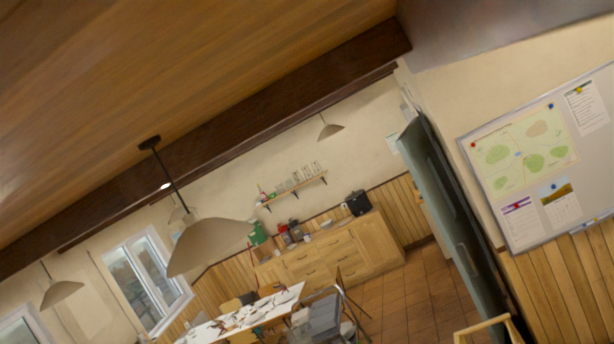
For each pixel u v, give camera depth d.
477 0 0.582
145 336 5.192
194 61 0.912
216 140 1.990
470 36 0.731
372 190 6.596
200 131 1.993
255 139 3.955
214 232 1.539
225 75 1.222
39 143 0.842
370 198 6.626
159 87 0.961
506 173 2.657
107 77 0.709
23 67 0.496
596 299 2.727
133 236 6.028
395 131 6.376
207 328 5.458
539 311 2.805
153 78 0.868
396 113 6.324
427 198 2.845
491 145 2.640
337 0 1.041
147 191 2.096
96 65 0.631
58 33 0.470
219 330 5.190
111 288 5.061
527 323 3.064
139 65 0.745
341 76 1.848
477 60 2.573
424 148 3.321
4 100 0.550
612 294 2.702
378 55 1.807
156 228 6.446
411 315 4.835
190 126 1.850
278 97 1.907
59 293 2.914
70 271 4.607
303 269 6.531
